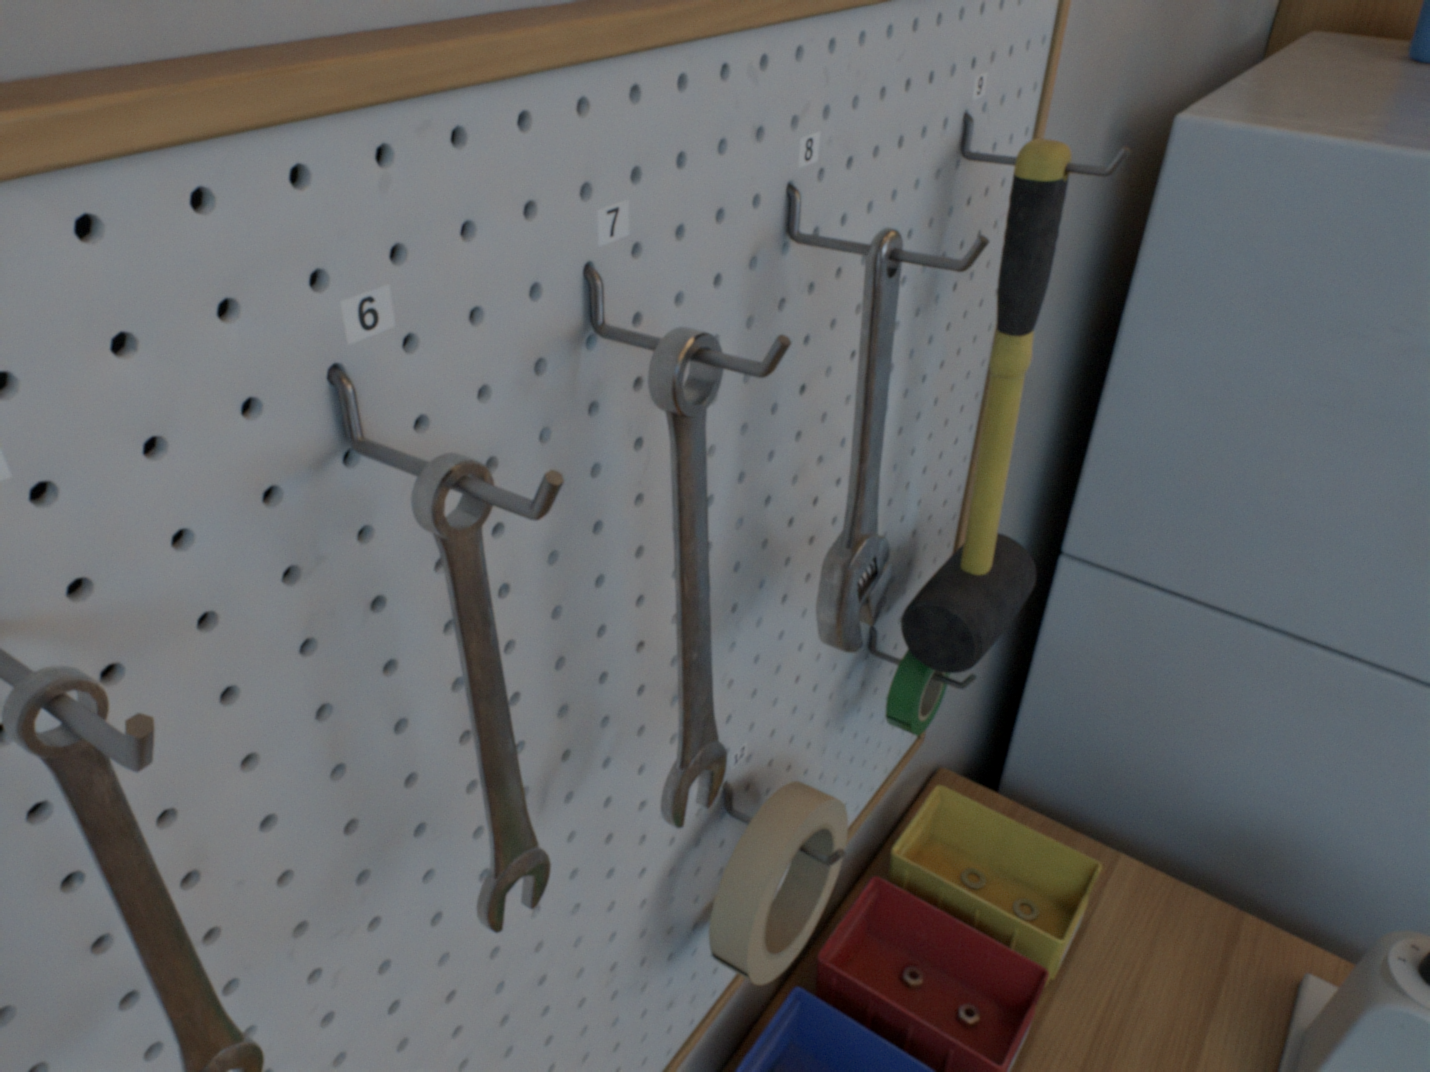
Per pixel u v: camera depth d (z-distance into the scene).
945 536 0.798
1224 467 0.949
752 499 0.506
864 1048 0.832
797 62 0.408
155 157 0.220
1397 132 0.811
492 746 0.314
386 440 0.300
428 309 0.296
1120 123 0.898
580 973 0.532
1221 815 1.114
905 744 0.916
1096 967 0.960
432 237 0.288
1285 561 0.955
